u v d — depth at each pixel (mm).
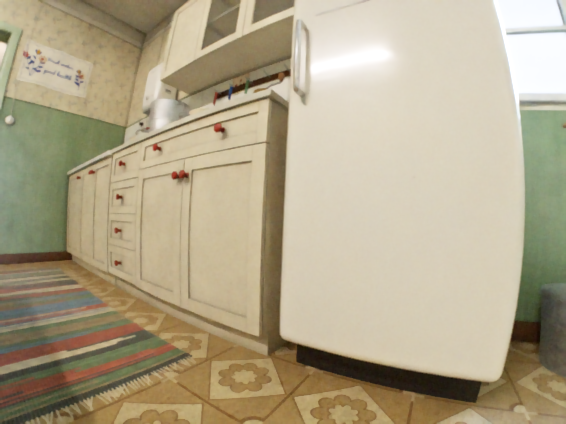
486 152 428
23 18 1299
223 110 825
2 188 1429
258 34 1124
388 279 533
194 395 544
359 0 552
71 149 1928
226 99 1588
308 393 593
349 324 576
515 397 476
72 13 1638
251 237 755
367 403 545
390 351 524
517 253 400
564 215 709
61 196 1890
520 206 398
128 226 1193
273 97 730
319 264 617
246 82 1415
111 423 391
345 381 649
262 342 797
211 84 1641
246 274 775
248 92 1489
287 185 666
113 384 516
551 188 735
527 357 655
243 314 782
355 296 570
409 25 492
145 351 711
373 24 537
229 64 1400
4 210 1455
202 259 879
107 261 1346
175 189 956
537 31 793
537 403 433
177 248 944
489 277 426
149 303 1162
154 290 1043
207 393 560
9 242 1498
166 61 1502
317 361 719
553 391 458
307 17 634
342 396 579
